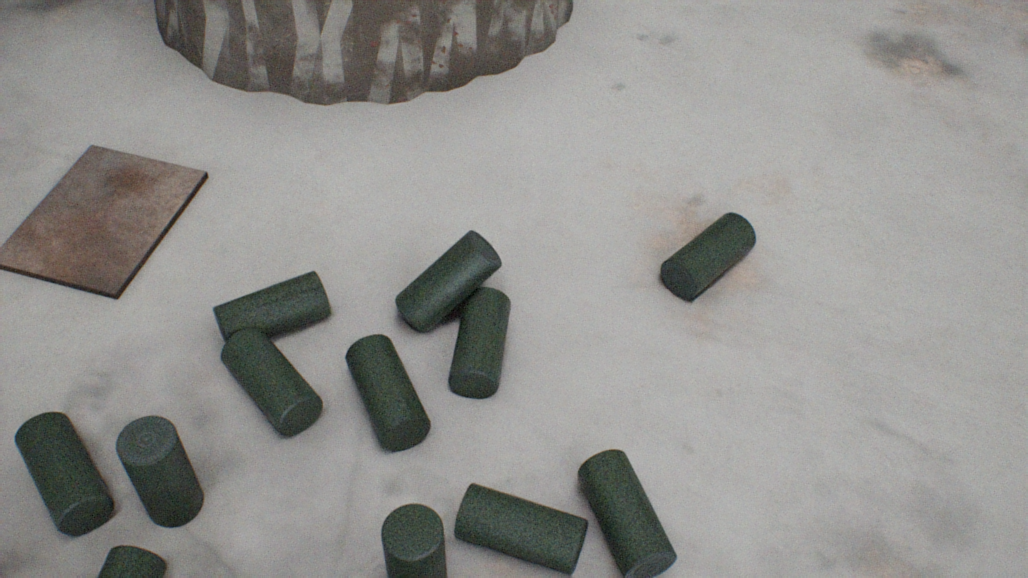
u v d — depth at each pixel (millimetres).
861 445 630
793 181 789
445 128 818
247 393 641
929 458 625
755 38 915
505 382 653
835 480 613
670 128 827
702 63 887
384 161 790
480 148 803
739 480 611
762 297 709
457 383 634
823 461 622
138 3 920
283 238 732
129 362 654
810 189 784
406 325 682
